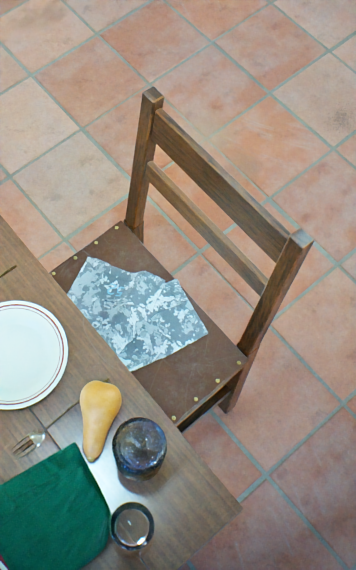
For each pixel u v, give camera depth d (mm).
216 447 1996
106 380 1321
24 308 1378
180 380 1624
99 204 2362
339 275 2233
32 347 1352
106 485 1241
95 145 2474
